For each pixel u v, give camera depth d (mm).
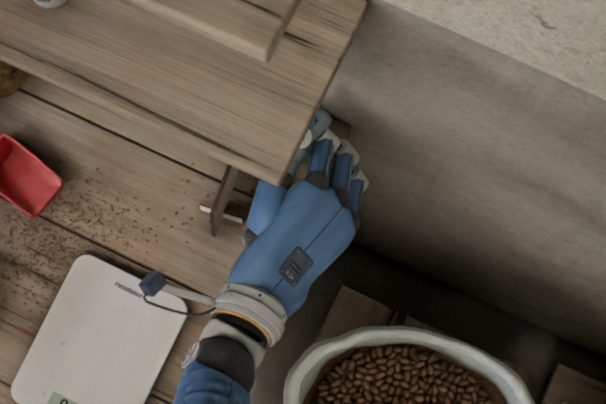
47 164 1426
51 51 1029
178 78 1022
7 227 1406
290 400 1425
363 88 1292
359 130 1454
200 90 1020
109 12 1039
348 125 1445
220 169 1427
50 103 1454
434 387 1526
